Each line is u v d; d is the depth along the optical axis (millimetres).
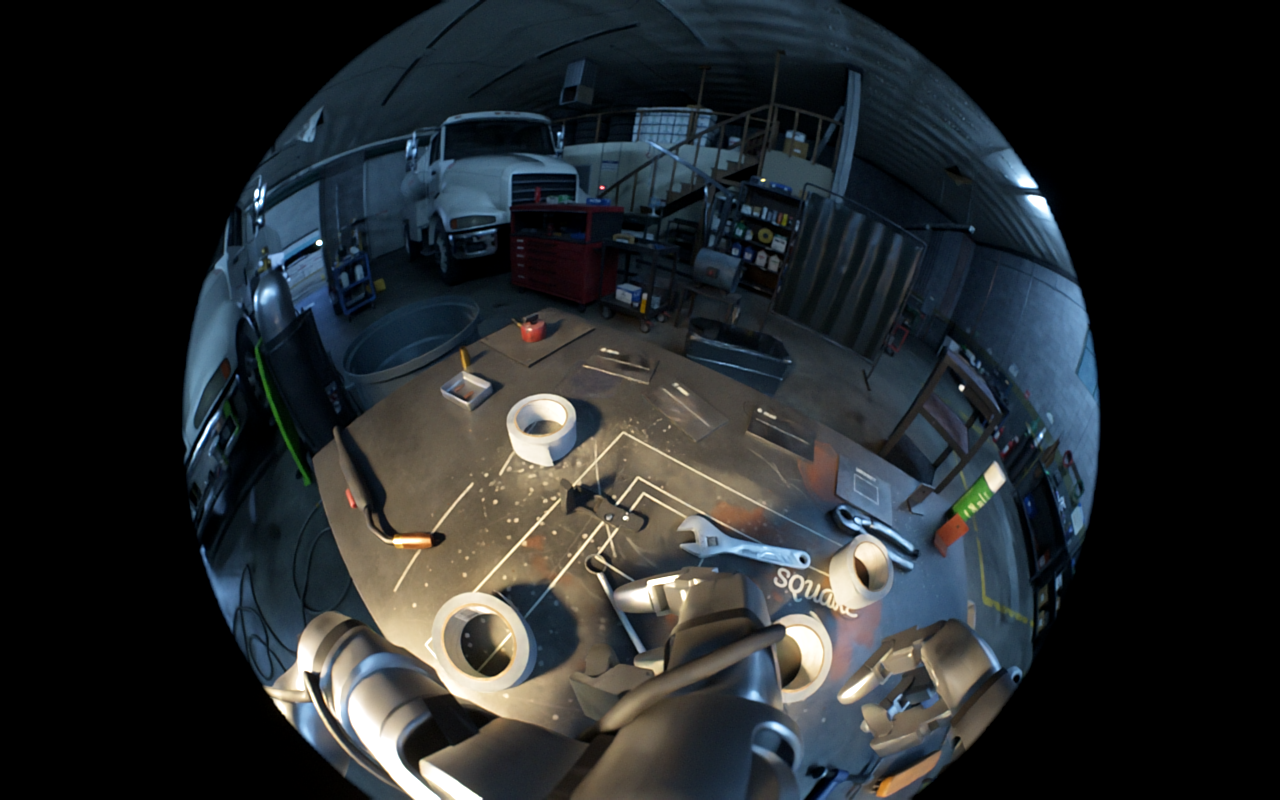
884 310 2258
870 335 2505
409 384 513
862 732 133
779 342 2151
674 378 635
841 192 2759
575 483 410
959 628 58
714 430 529
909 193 4170
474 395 509
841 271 2344
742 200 4192
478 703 173
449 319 1099
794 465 491
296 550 629
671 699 55
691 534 376
